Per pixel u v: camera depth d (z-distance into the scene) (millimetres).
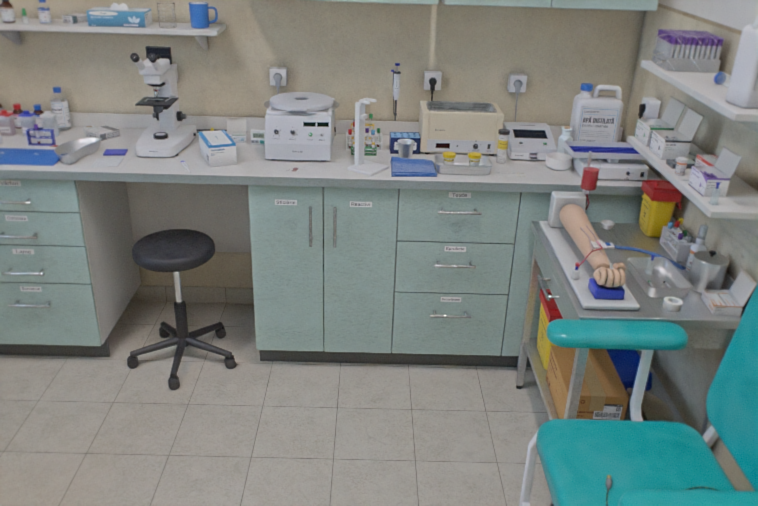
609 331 2029
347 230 2834
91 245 2933
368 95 3187
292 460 2618
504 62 3124
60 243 2861
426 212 2800
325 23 3055
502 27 3060
